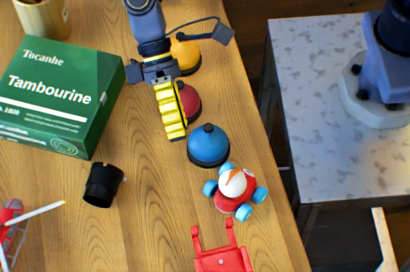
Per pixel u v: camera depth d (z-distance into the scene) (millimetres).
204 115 1138
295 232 1016
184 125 833
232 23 2364
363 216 1667
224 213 1035
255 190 1027
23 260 994
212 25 1253
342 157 1111
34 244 1008
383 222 1778
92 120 1051
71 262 992
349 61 1225
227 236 1013
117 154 1096
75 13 1273
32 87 1088
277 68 1217
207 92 1166
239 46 2304
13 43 1232
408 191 1074
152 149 1101
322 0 2423
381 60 994
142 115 1139
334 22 1279
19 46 1228
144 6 752
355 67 1144
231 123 1129
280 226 1022
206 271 905
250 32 2339
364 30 1056
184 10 1275
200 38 787
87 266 988
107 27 1252
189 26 1252
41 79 1098
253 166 1082
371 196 1070
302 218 1126
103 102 1080
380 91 997
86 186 1029
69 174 1076
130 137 1115
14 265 990
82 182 1067
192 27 1251
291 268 984
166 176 1072
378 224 1763
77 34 1243
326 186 1080
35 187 1063
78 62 1117
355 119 1153
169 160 1089
